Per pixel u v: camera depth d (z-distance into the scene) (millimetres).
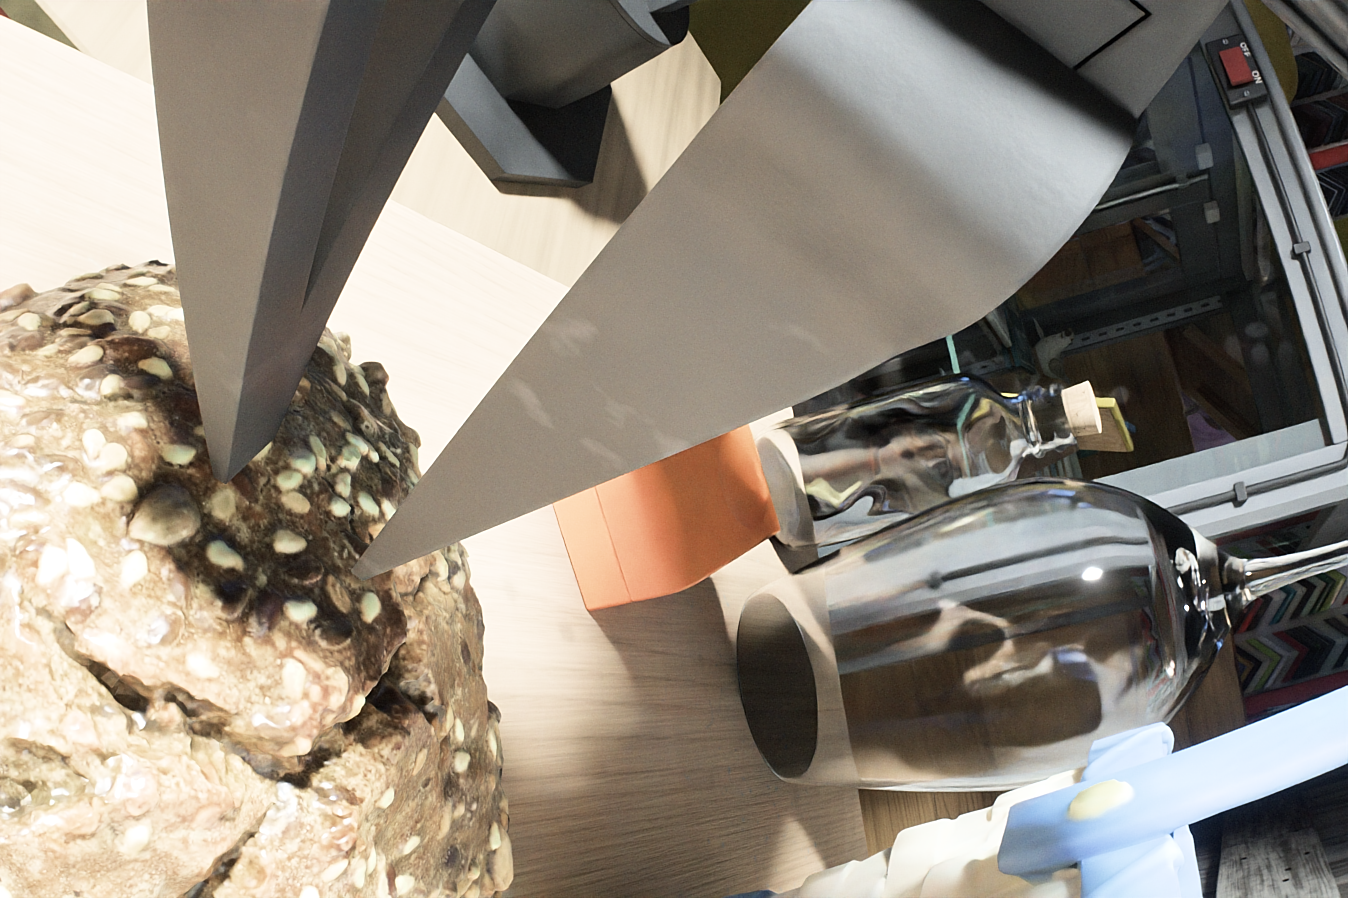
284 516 119
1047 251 63
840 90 61
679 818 259
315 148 87
